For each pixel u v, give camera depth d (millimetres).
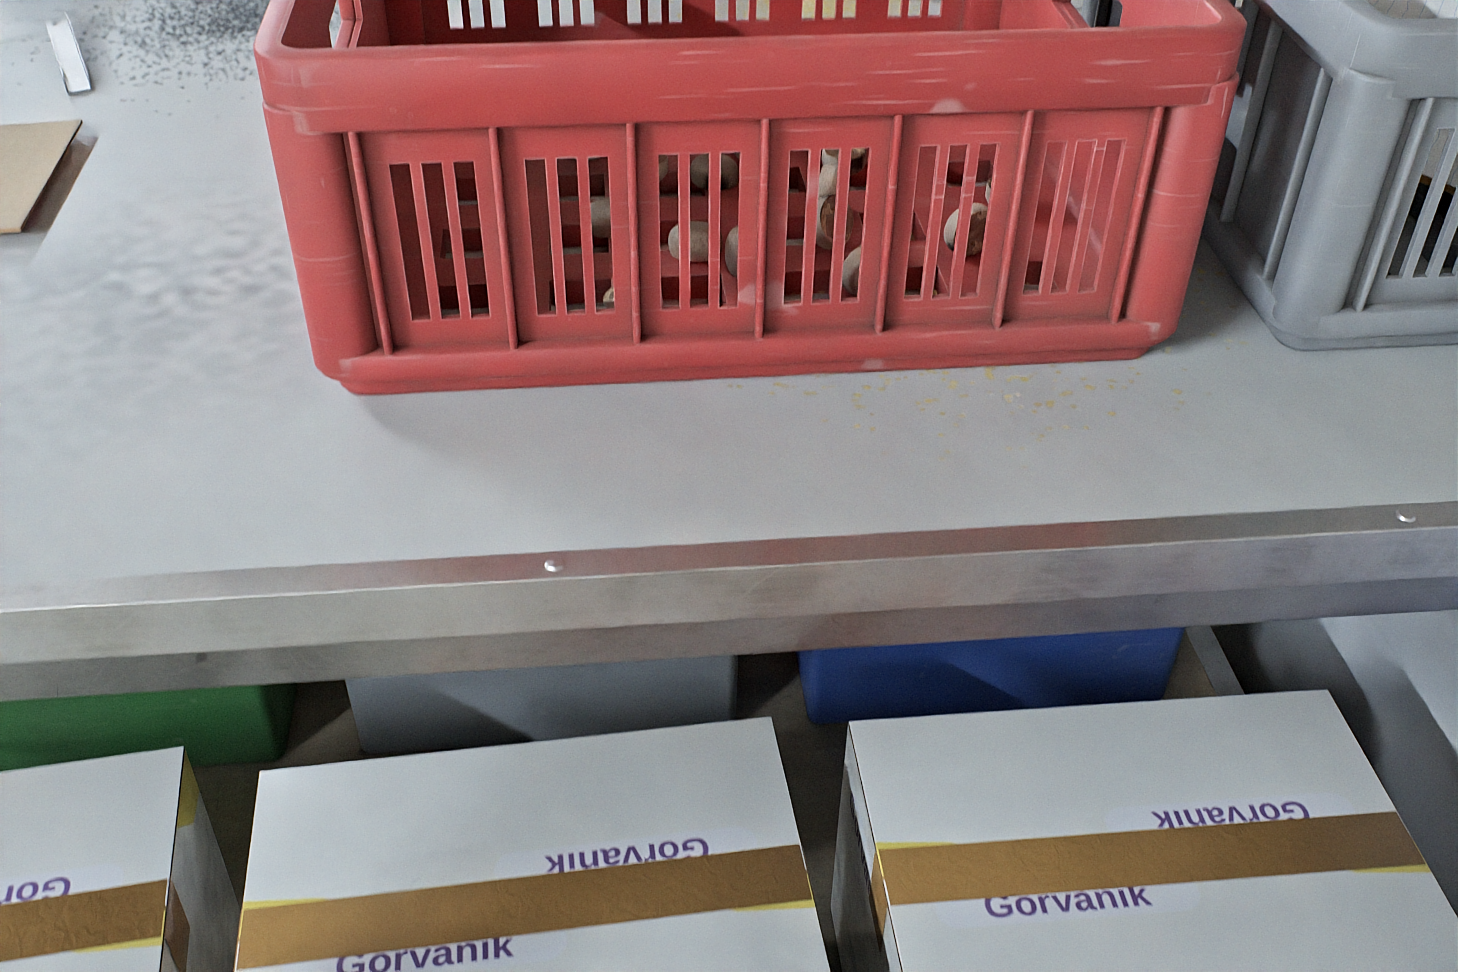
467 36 760
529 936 992
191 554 488
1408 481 527
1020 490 520
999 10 763
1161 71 497
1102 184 625
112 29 840
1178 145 517
